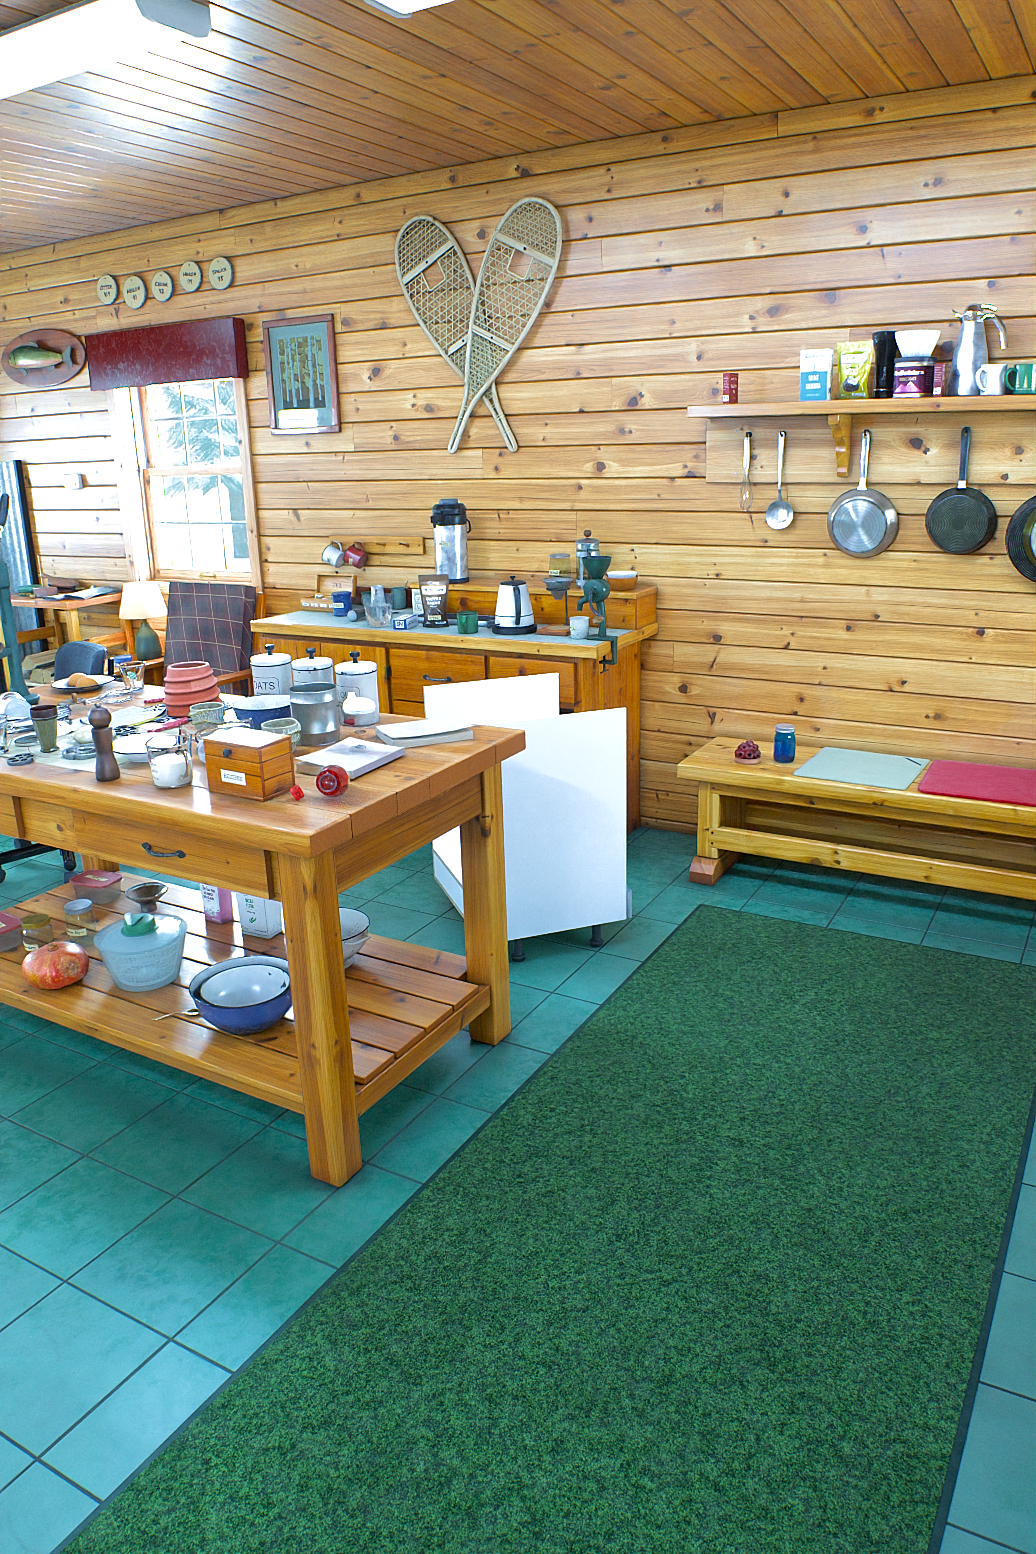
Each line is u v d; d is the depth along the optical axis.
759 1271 2.204
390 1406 1.914
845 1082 2.840
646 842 4.574
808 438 3.942
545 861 3.466
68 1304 2.170
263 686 3.111
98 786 2.531
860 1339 2.022
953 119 3.444
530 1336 2.062
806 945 3.605
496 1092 2.863
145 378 5.390
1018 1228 2.295
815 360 3.684
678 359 4.121
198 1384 1.974
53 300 5.693
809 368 3.703
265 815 2.297
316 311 4.881
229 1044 2.721
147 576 5.966
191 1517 1.709
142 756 2.681
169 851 2.466
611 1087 2.858
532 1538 1.664
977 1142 2.575
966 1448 1.789
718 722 4.449
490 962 3.004
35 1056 3.087
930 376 3.543
